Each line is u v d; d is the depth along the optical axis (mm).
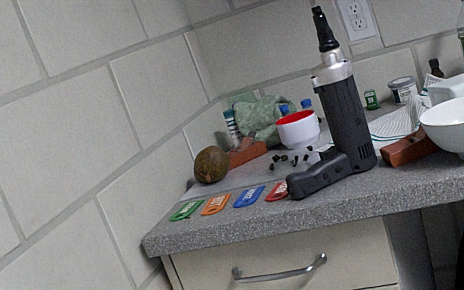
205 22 1496
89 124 1043
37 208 888
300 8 1375
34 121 918
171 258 1126
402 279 978
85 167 1010
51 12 1004
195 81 1461
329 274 989
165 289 1158
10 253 826
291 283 1029
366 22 1317
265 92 1508
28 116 908
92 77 1078
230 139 1579
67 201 952
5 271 810
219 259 1074
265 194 1050
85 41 1077
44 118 940
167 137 1282
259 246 1027
